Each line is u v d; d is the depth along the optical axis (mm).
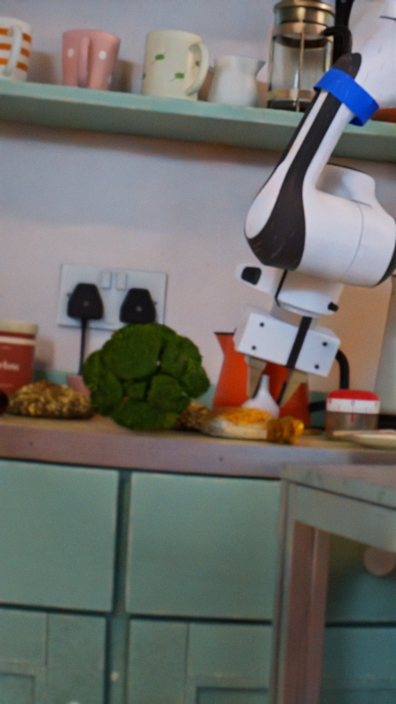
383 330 1870
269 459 1312
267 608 1279
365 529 1030
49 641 1213
